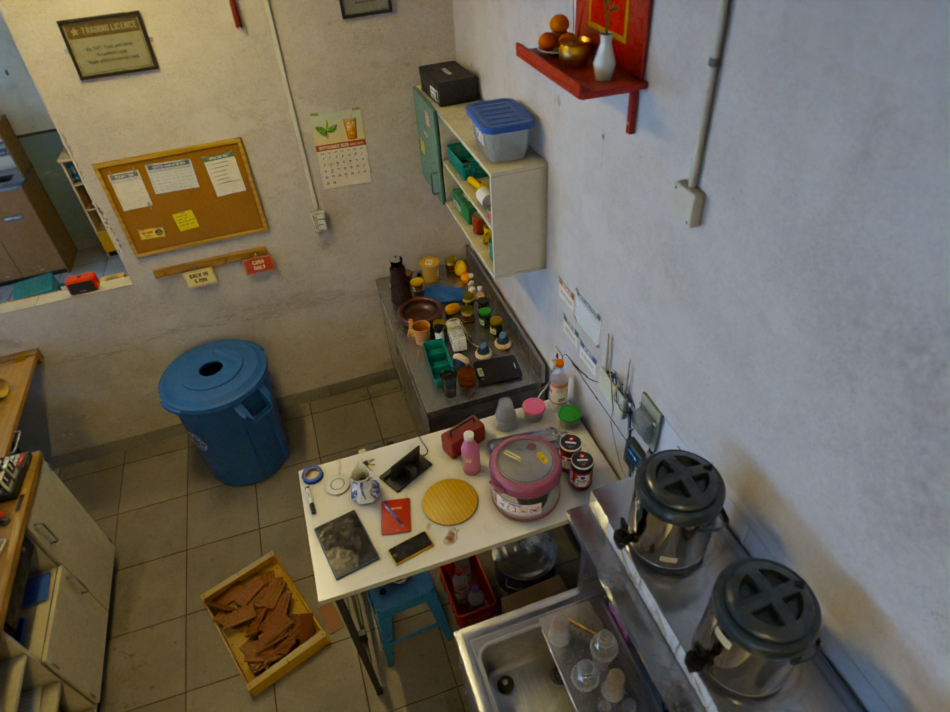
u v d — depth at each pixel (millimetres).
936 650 1146
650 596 1624
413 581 2677
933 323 990
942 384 1002
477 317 3416
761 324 1407
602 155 1921
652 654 1576
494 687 2225
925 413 1048
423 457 2545
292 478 3710
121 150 2857
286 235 3402
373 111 3140
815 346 1261
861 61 990
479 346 3134
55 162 5374
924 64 892
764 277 1356
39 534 2577
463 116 2742
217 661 2902
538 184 2388
